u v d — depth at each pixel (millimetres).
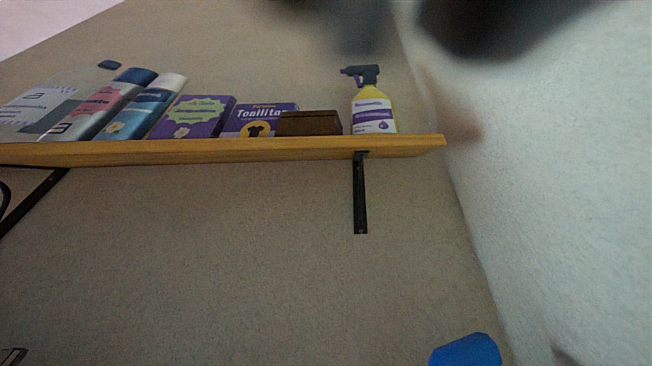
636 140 137
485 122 285
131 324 237
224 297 256
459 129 350
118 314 242
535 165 209
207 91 505
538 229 206
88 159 275
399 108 495
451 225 324
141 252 282
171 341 229
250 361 222
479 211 296
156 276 266
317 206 334
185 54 607
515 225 234
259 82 536
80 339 227
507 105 246
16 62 546
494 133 267
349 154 325
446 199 351
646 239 132
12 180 340
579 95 170
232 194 341
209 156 290
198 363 220
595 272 159
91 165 334
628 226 140
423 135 282
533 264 211
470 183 318
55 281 259
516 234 232
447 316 253
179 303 250
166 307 247
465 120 332
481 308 260
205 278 267
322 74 572
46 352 220
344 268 281
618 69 146
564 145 182
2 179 340
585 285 165
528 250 217
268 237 301
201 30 708
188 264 276
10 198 298
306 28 754
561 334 183
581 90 169
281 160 367
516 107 233
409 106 501
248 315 246
